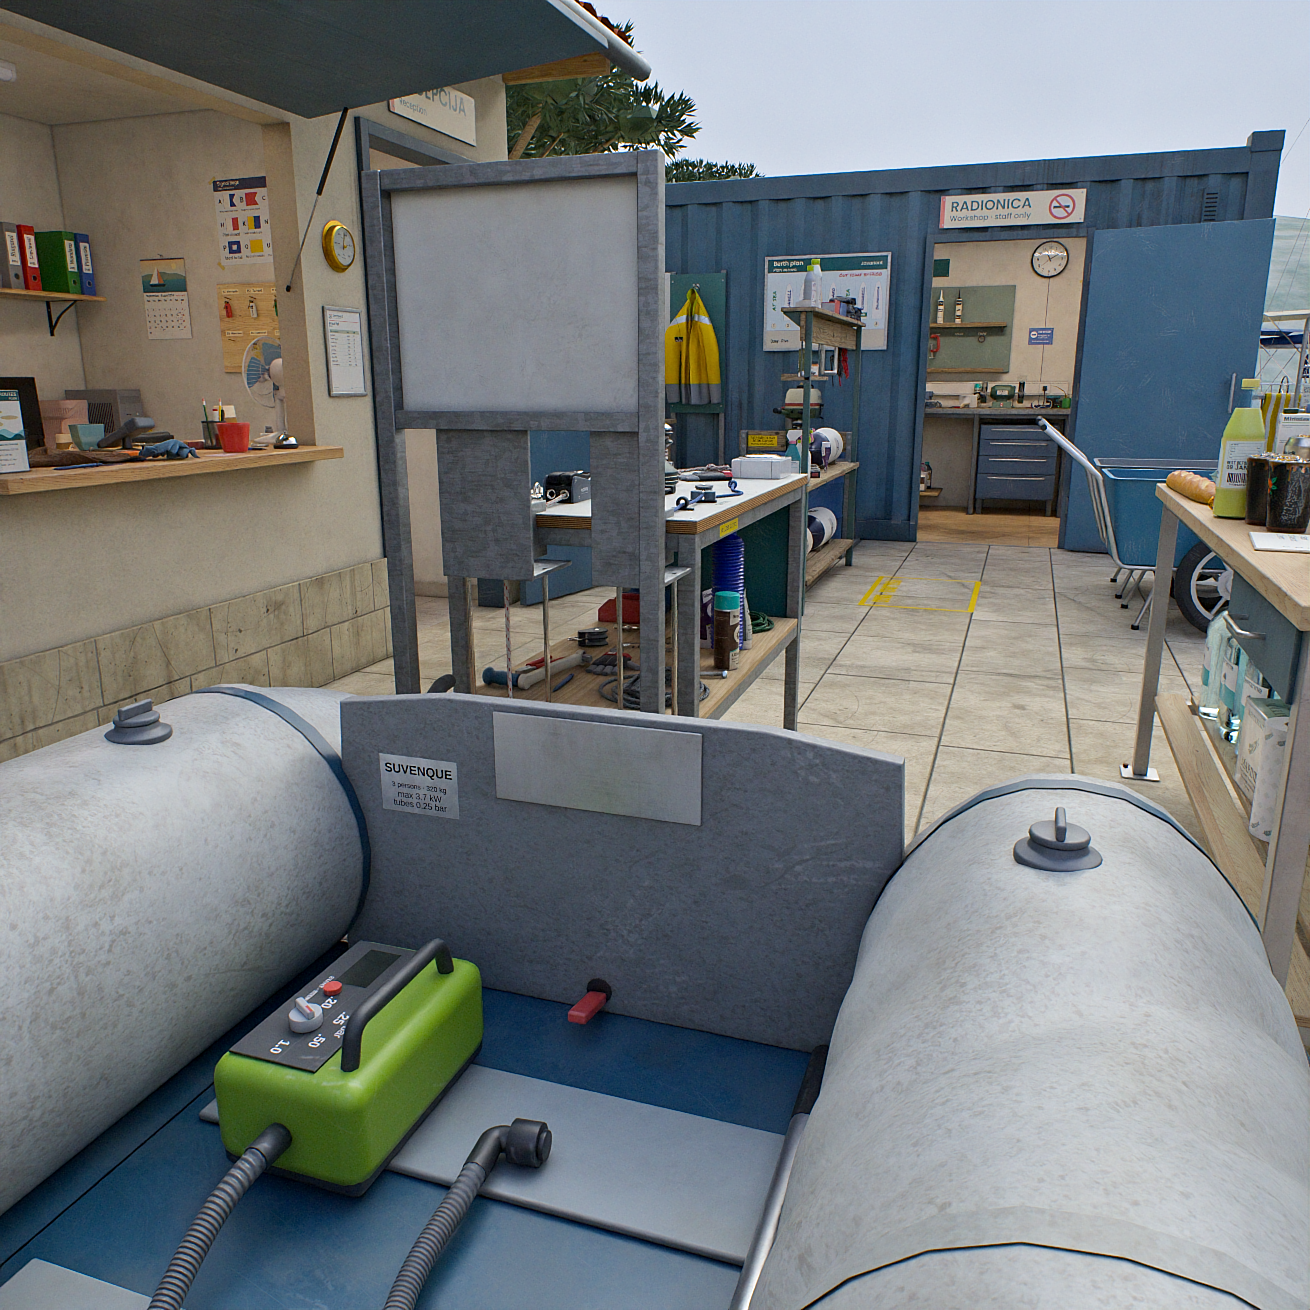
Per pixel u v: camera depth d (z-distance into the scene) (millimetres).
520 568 2137
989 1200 536
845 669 4261
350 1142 977
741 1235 957
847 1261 557
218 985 1126
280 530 3771
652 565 2002
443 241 2022
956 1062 707
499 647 4628
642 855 1241
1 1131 886
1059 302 9067
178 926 1071
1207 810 2227
